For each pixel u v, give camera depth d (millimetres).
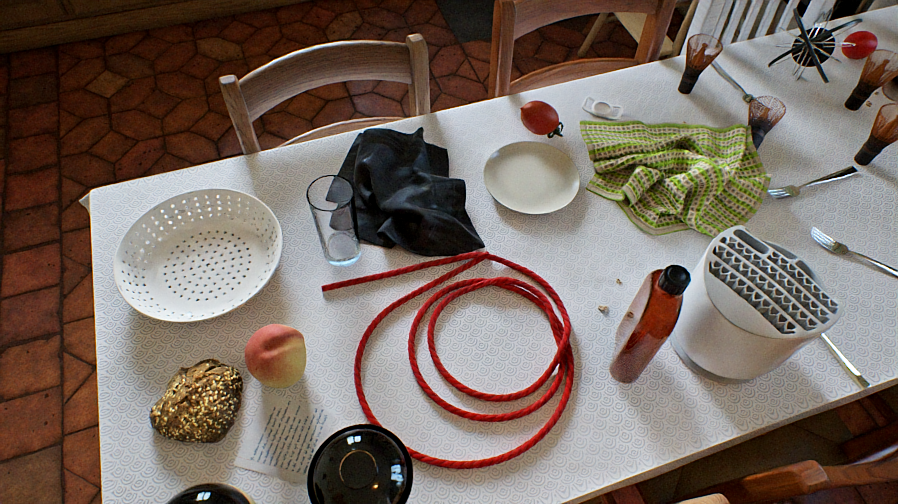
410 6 2586
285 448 778
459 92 2295
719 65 1213
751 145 1059
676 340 871
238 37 2437
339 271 929
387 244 957
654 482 1078
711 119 1134
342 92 2277
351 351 856
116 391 816
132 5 2340
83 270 1820
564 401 813
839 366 863
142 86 2266
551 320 874
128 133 2131
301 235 965
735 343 743
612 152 1044
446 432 796
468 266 931
